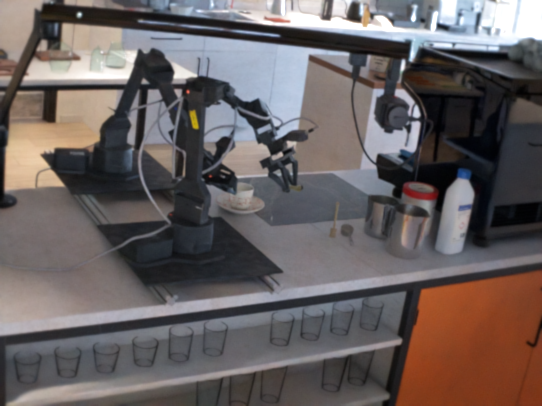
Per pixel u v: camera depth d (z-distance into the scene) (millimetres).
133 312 2099
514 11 8521
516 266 2753
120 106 2769
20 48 6377
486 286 2714
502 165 2643
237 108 2406
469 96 2709
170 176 2903
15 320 1957
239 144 6690
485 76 2660
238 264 2324
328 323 2645
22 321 1959
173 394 2515
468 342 2770
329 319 2671
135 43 6012
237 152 6493
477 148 2697
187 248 2317
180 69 4625
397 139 5218
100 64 4512
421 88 2904
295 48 6662
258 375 2649
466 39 7471
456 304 2672
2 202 2577
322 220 2810
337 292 2406
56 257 2297
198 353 2380
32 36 2163
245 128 6761
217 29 2070
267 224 2719
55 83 4115
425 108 2892
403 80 2986
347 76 5202
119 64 4564
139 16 2044
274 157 6497
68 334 2035
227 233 2512
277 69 6652
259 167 6229
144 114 5053
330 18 7037
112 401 2418
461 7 8165
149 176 2876
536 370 3026
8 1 6200
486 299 2737
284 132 6951
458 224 2648
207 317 2217
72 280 2187
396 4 7783
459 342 2747
